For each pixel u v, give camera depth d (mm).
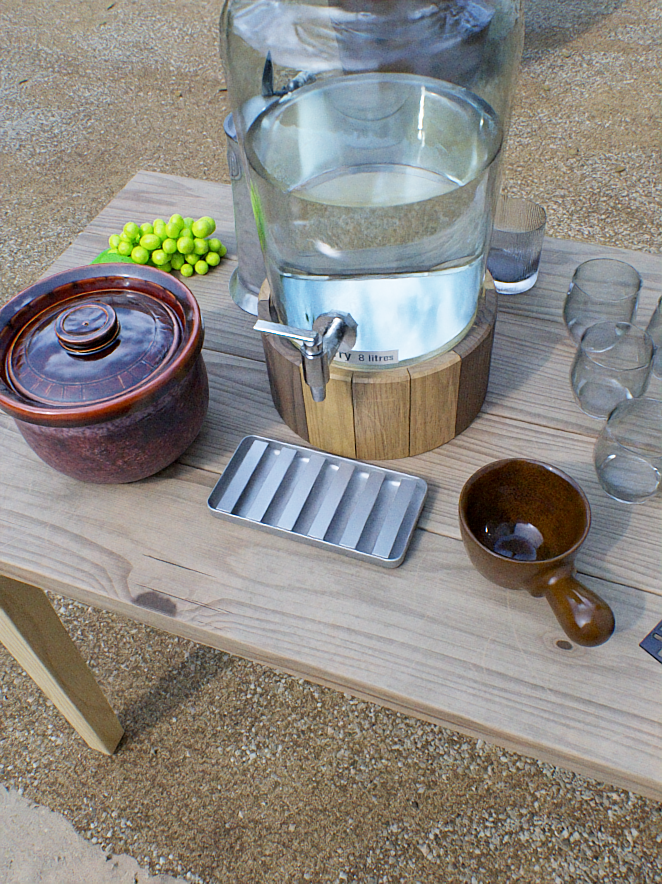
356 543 733
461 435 829
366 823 1322
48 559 761
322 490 792
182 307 765
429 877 1264
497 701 645
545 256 1012
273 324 658
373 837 1307
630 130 2666
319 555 745
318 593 719
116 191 2624
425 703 649
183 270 1020
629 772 604
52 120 2966
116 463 743
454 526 756
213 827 1329
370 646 683
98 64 3251
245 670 1509
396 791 1351
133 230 991
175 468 824
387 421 766
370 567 733
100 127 2906
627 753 612
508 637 680
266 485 783
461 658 670
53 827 1344
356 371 733
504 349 908
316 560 742
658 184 2454
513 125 2733
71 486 817
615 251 1010
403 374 727
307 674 792
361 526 745
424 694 652
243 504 787
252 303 971
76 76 3189
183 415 756
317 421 794
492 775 1358
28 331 763
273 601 717
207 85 3071
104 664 1535
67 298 800
